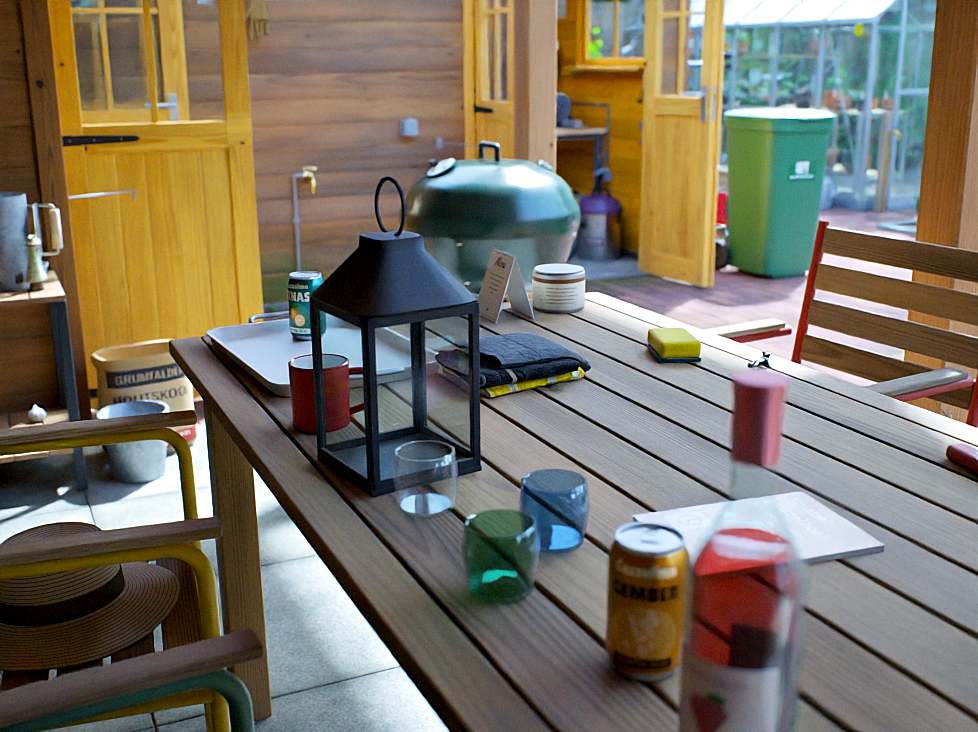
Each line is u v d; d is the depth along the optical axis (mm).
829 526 1132
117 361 3377
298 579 2674
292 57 5301
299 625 2454
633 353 1833
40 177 3393
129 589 1614
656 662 854
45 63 3319
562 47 7440
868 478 1279
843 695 842
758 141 6058
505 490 1255
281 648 2357
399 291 1209
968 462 1294
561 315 2110
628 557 842
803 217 6188
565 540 1122
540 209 3230
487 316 2091
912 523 1153
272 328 1976
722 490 1248
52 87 3344
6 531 2955
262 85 5273
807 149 6057
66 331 3109
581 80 7267
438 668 887
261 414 1533
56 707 991
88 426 1742
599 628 947
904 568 1051
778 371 1727
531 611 978
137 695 1040
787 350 4740
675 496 1232
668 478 1286
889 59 13349
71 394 3158
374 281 1206
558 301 2116
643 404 1563
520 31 3920
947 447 1333
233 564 1992
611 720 814
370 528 1169
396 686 2211
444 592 1015
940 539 1113
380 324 1191
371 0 5398
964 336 2096
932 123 2292
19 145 3356
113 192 3700
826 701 834
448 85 5682
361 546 1112
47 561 1313
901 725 802
